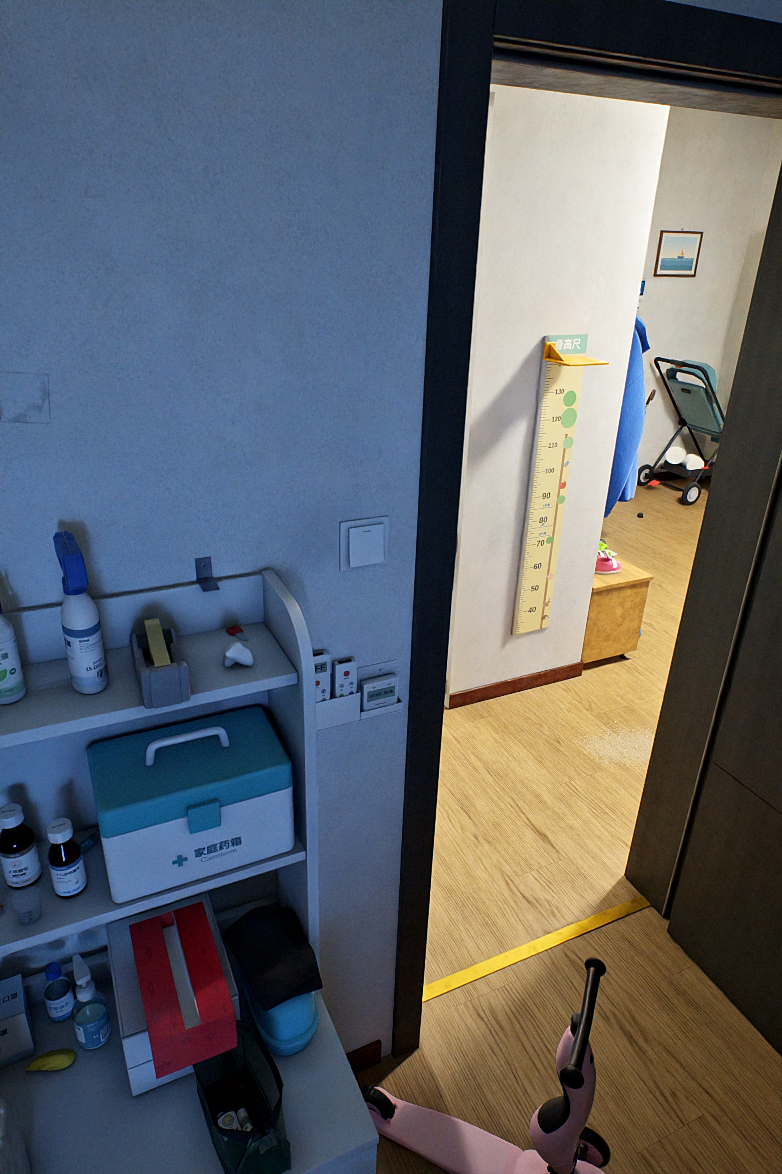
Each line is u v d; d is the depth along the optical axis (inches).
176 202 35.78
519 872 92.77
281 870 52.97
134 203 35.06
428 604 51.19
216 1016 40.62
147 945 44.49
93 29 31.89
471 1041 73.23
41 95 32.03
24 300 34.74
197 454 41.02
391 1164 63.40
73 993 50.52
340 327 41.59
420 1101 68.05
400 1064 71.01
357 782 55.92
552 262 99.54
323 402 42.91
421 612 51.20
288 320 40.23
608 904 88.71
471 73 38.52
